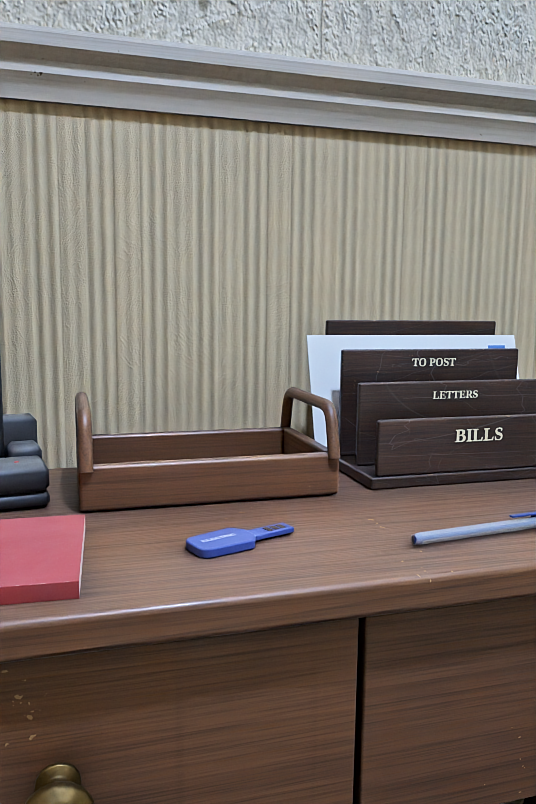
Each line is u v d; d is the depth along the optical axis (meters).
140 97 0.586
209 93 0.597
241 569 0.367
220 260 0.633
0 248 0.579
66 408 0.612
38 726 0.324
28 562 0.349
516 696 0.403
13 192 0.576
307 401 0.547
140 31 0.586
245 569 0.367
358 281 0.674
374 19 0.642
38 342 0.598
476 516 0.465
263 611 0.336
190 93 0.594
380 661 0.373
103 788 0.338
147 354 0.626
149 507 0.477
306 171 0.644
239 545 0.391
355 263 0.671
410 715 0.384
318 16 0.627
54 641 0.309
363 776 0.380
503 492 0.527
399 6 0.647
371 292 0.680
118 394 0.623
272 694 0.357
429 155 0.677
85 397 0.517
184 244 0.621
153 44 0.570
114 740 0.336
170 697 0.341
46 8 0.563
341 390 0.594
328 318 0.671
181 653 0.340
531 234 0.722
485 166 0.696
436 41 0.662
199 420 0.648
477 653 0.391
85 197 0.592
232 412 0.656
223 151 0.620
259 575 0.359
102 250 0.602
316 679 0.363
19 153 0.573
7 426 0.523
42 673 0.321
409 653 0.378
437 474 0.543
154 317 0.623
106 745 0.335
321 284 0.664
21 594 0.321
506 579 0.375
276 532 0.416
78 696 0.328
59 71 0.560
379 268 0.679
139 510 0.470
